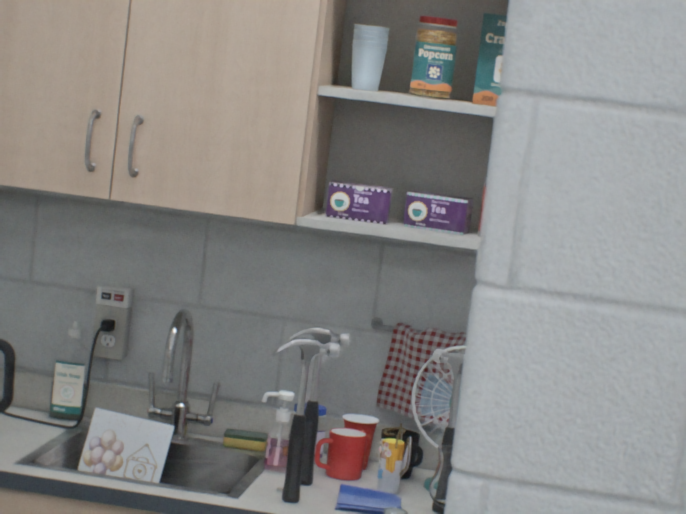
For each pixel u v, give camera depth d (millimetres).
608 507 1968
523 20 1934
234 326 4273
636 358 1949
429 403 4145
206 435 4270
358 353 4236
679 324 1939
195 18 3911
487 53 3979
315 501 3791
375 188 3992
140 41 3933
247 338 4271
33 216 4319
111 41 3942
